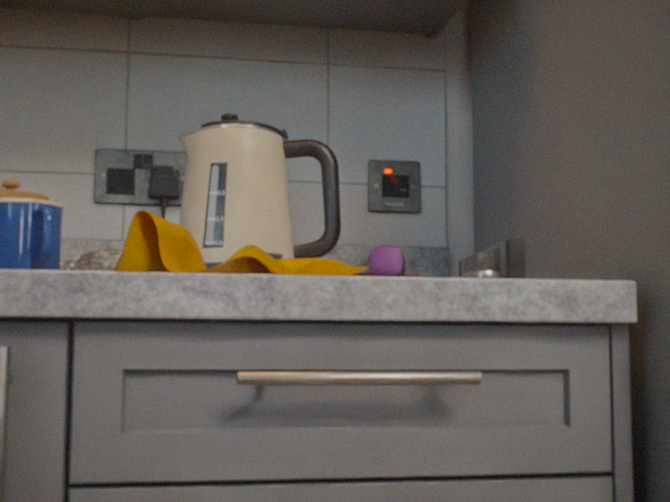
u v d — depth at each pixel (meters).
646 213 0.872
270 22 1.390
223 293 0.757
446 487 0.791
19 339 0.742
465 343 0.808
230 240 1.062
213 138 1.100
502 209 1.272
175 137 1.370
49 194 1.328
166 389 0.765
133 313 0.743
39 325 0.746
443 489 0.790
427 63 1.454
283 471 0.768
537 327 0.821
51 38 1.353
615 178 0.937
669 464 0.819
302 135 1.405
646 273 0.869
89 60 1.360
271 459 0.767
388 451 0.785
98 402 0.748
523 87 1.202
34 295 0.730
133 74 1.369
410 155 1.432
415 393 0.802
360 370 0.791
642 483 0.866
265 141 1.109
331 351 0.786
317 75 1.419
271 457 0.767
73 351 0.750
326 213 1.130
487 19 1.354
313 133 1.408
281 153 1.133
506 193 1.257
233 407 0.773
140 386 0.762
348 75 1.428
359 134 1.421
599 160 0.975
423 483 0.788
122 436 0.748
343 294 0.775
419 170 1.423
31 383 0.740
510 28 1.255
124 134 1.357
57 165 1.335
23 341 0.742
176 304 0.750
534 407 0.820
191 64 1.386
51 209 0.920
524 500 0.802
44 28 1.353
